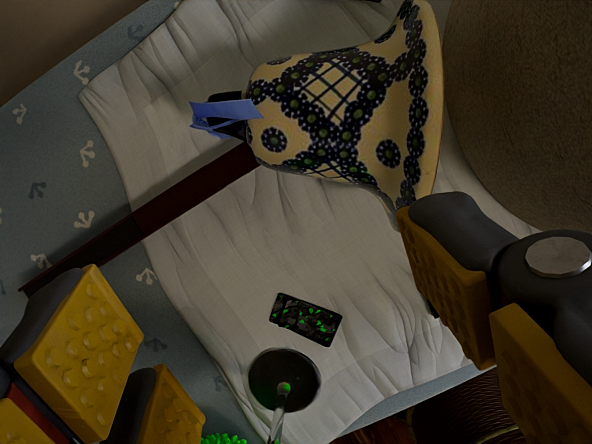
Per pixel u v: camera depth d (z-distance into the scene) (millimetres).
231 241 308
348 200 297
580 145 160
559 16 148
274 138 203
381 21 273
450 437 607
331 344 317
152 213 291
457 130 273
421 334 309
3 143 310
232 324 319
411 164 178
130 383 79
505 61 192
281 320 312
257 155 216
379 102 185
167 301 322
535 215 251
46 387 52
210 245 310
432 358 311
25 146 309
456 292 54
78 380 56
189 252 312
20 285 331
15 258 327
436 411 682
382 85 184
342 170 209
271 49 282
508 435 466
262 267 310
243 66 285
